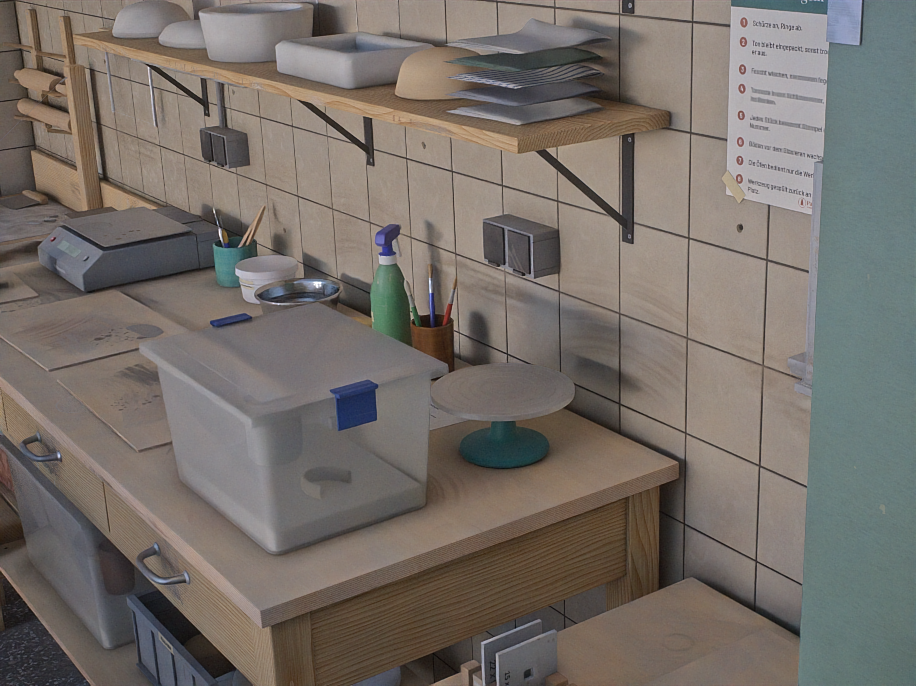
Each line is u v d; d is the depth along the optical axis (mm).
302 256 3041
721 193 1911
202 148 3217
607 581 2102
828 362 1042
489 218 2321
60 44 4060
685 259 2003
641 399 2159
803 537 1927
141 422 2302
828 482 1070
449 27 2372
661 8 1930
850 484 1051
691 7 1882
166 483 2083
